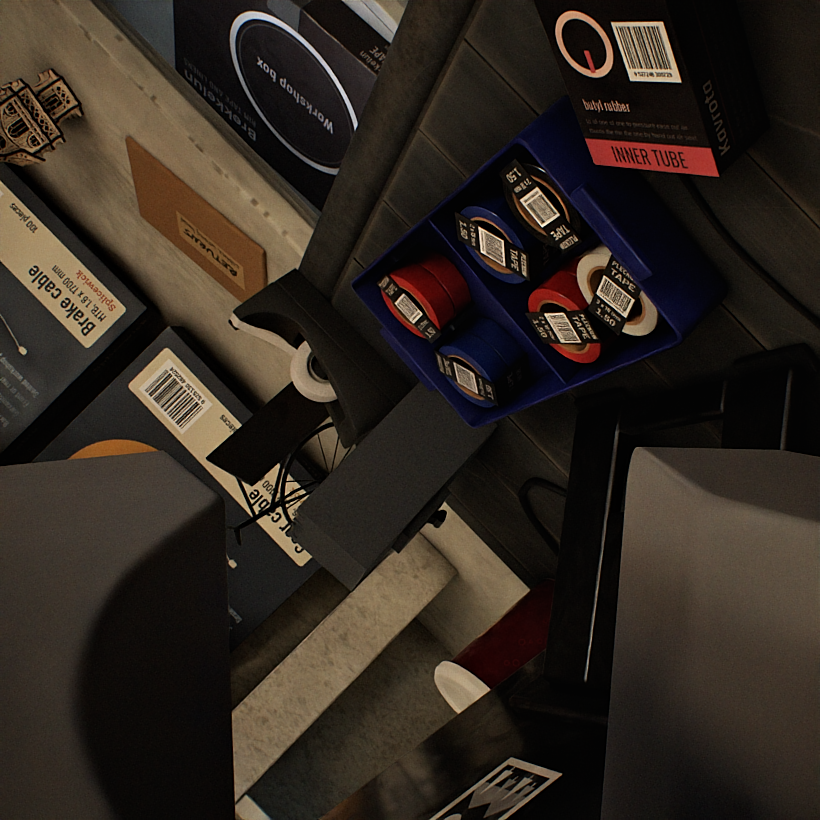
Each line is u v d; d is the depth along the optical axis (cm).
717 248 69.7
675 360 79.6
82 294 159.2
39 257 159.4
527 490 106.6
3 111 130.7
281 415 132.8
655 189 70.0
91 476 8.1
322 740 170.0
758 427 71.4
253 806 139.6
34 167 160.7
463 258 81.1
